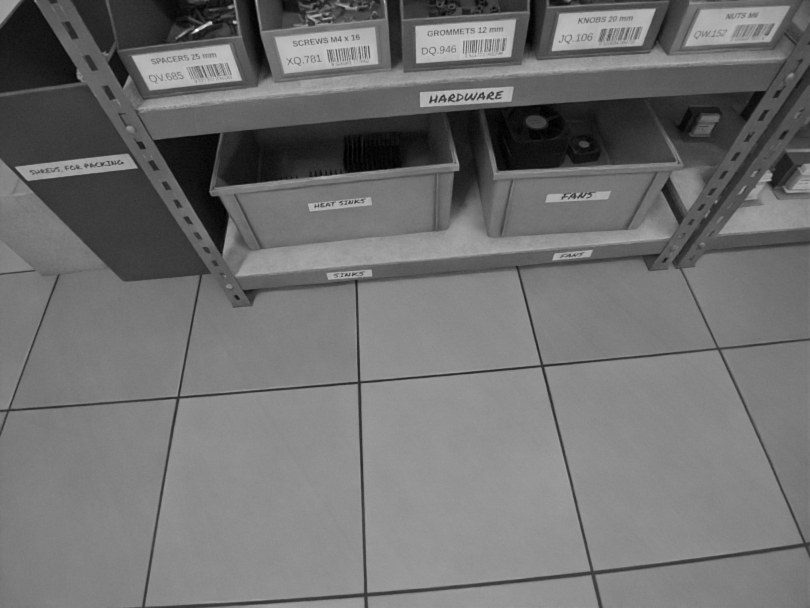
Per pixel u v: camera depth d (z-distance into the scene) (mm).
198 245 784
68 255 971
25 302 985
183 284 990
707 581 658
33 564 709
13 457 803
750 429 772
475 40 544
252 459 786
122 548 718
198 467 783
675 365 841
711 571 665
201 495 758
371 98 579
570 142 994
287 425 816
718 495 720
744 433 769
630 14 534
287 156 1036
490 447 780
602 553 686
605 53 576
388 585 679
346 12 659
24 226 887
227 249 905
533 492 738
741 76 585
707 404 799
